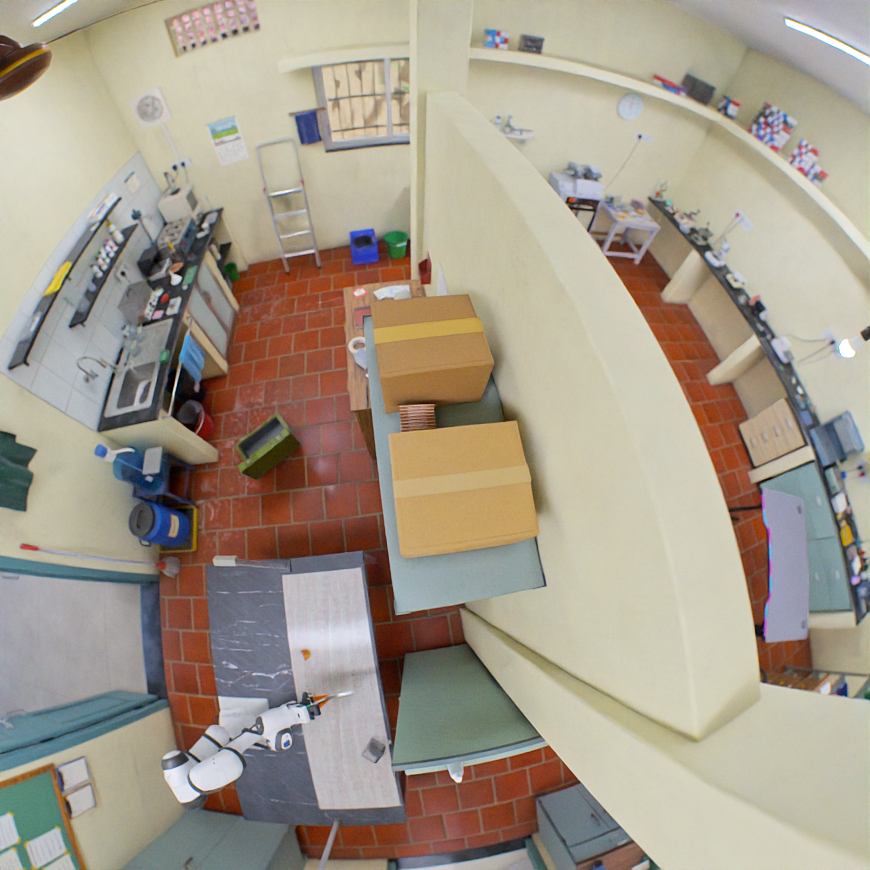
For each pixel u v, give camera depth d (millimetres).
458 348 780
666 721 306
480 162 725
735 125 1602
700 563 335
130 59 1144
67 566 1339
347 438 2684
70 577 1406
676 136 2307
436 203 1325
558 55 1725
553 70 1874
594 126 2375
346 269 3466
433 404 912
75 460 1556
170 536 2071
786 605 1406
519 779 1670
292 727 1259
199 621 2093
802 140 1087
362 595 1533
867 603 1210
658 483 378
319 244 3545
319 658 1406
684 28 1191
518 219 613
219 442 2664
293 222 3192
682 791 202
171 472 2552
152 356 2000
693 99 1701
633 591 415
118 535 1852
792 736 157
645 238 3793
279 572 1567
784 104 1157
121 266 1948
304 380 2896
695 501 367
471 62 1848
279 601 1510
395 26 1518
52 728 882
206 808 1458
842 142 855
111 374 1955
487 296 917
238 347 3057
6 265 947
